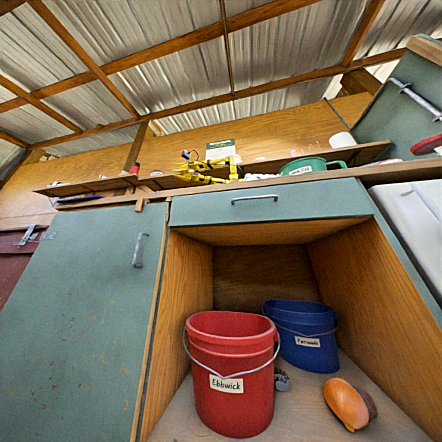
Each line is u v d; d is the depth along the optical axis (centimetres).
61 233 60.8
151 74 172.4
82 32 137.4
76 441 30.6
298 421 35.1
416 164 40.2
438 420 29.8
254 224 45.8
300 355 53.4
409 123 77.2
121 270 46.4
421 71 69.5
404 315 33.9
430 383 30.3
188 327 43.5
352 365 54.6
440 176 43.1
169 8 125.0
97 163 194.6
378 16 132.3
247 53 155.6
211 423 33.4
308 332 54.3
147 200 58.2
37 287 51.0
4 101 199.1
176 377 44.1
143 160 173.1
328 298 69.9
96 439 30.0
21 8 122.9
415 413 34.5
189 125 252.7
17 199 200.4
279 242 83.4
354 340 54.1
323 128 131.1
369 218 39.4
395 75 80.6
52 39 141.4
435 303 29.0
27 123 234.7
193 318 52.8
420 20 135.4
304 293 80.4
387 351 40.0
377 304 41.2
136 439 30.0
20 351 42.1
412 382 34.2
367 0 124.2
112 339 37.9
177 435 32.1
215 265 98.4
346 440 31.3
